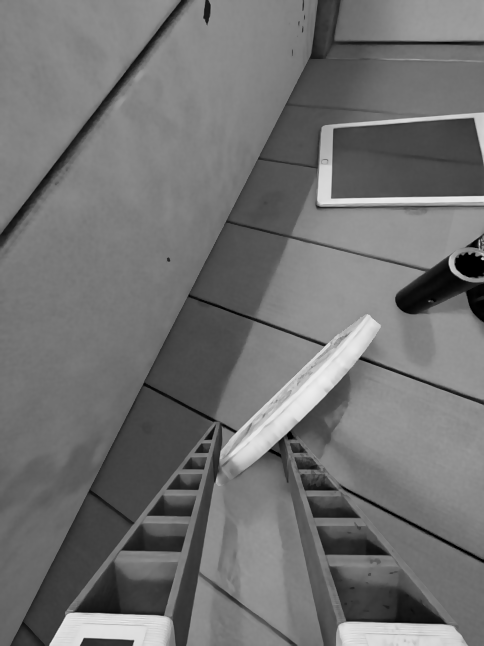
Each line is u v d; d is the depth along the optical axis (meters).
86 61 0.110
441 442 0.207
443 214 0.273
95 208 0.140
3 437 0.138
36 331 0.134
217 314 0.284
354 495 0.210
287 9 0.269
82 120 0.118
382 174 0.298
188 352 0.276
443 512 0.192
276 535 0.207
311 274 0.279
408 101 0.336
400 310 0.248
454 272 0.172
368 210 0.292
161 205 0.192
